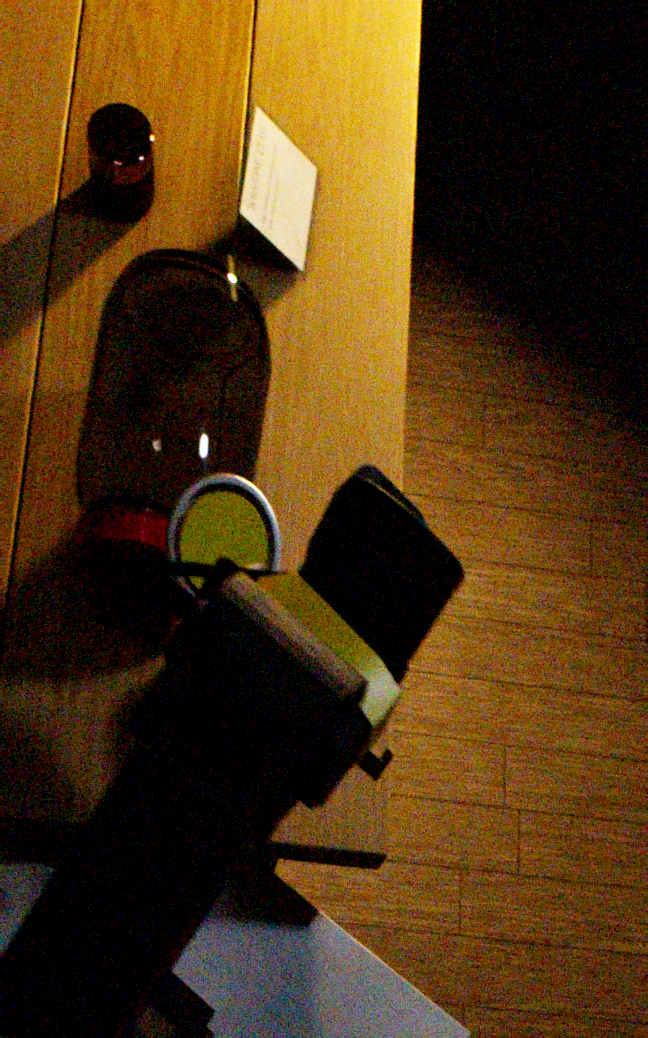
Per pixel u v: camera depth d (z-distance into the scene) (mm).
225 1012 791
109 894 335
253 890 813
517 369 1732
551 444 1708
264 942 805
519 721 1598
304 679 321
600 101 1869
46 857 802
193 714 332
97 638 759
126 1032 372
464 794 1564
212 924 804
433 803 1556
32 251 821
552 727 1602
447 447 1687
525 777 1580
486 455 1692
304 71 885
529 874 1548
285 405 815
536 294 1767
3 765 732
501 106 1844
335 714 320
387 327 839
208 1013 665
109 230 833
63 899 337
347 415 819
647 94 1883
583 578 1662
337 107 880
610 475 1707
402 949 1504
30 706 743
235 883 813
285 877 1509
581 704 1615
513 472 1690
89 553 679
